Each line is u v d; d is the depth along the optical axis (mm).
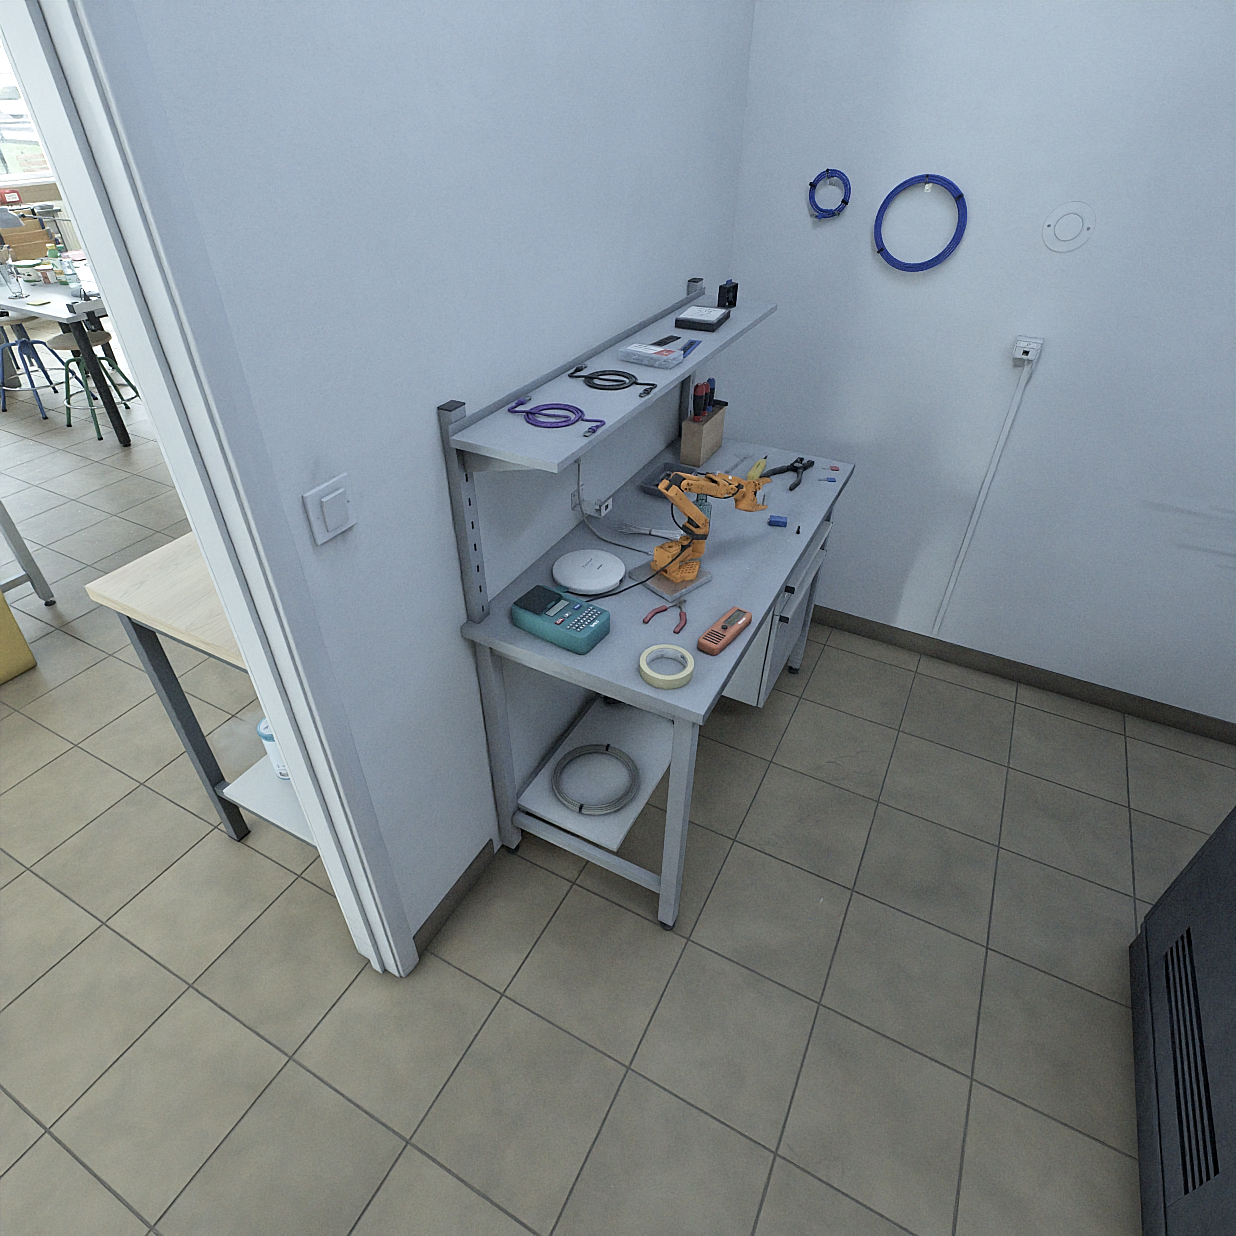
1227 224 1707
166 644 2710
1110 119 1706
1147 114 1673
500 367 1380
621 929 1817
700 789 2174
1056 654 2456
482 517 1471
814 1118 1490
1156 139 1687
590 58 1352
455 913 1849
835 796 2156
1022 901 1885
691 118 1777
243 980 1709
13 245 4643
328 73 896
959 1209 1371
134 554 3214
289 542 1034
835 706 2464
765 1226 1349
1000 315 2017
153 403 926
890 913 1856
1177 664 2287
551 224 1393
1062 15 1653
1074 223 1831
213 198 816
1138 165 1725
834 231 2100
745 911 1858
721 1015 1652
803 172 2058
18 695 2484
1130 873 1953
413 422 1210
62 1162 1422
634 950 1773
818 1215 1363
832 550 2648
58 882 1913
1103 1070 1565
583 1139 1458
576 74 1329
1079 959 1762
